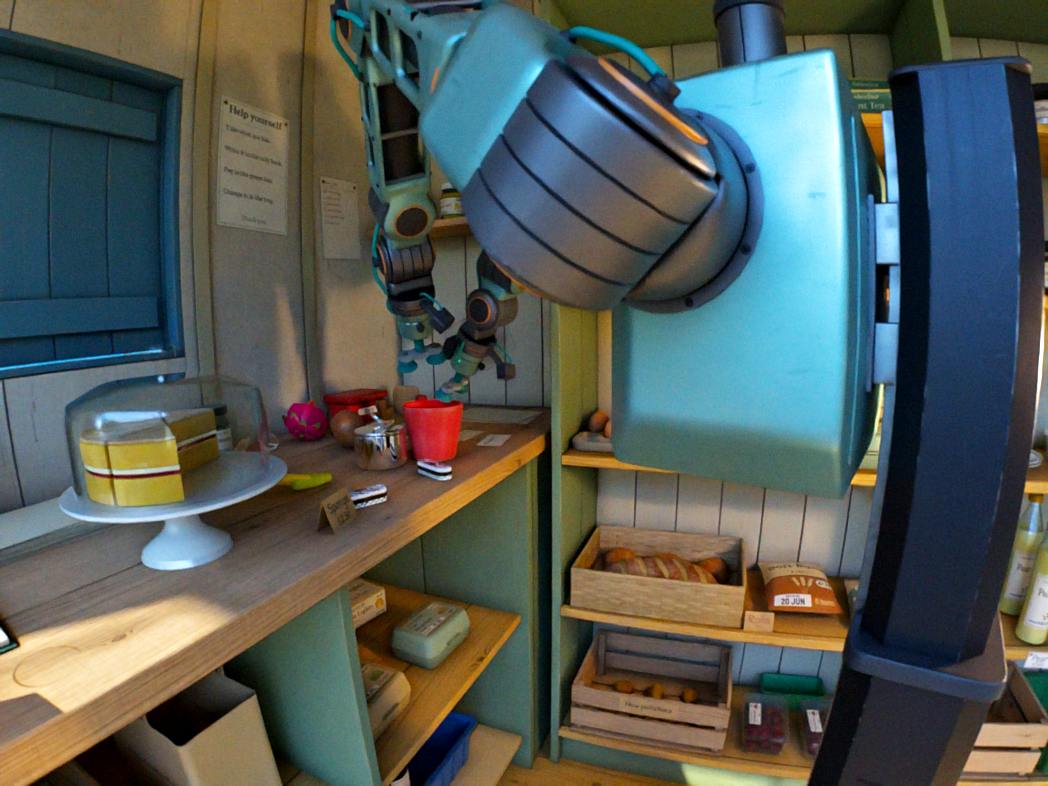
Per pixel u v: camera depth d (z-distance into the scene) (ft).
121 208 2.631
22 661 0.994
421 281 2.408
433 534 3.985
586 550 4.107
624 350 1.161
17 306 2.096
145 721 1.611
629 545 4.462
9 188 1.996
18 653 1.021
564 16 3.382
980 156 0.752
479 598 3.915
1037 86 2.051
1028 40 2.544
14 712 0.817
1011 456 0.802
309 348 4.028
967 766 2.703
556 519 3.712
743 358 0.965
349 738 2.010
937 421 0.890
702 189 0.693
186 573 1.581
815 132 0.799
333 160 4.120
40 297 2.244
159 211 2.888
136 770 1.832
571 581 3.781
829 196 0.806
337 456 3.160
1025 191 0.718
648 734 3.711
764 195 0.886
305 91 3.687
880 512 1.117
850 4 2.786
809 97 0.792
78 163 2.332
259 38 3.210
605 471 4.584
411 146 1.833
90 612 1.275
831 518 3.860
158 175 2.829
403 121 1.718
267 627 1.453
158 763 1.667
